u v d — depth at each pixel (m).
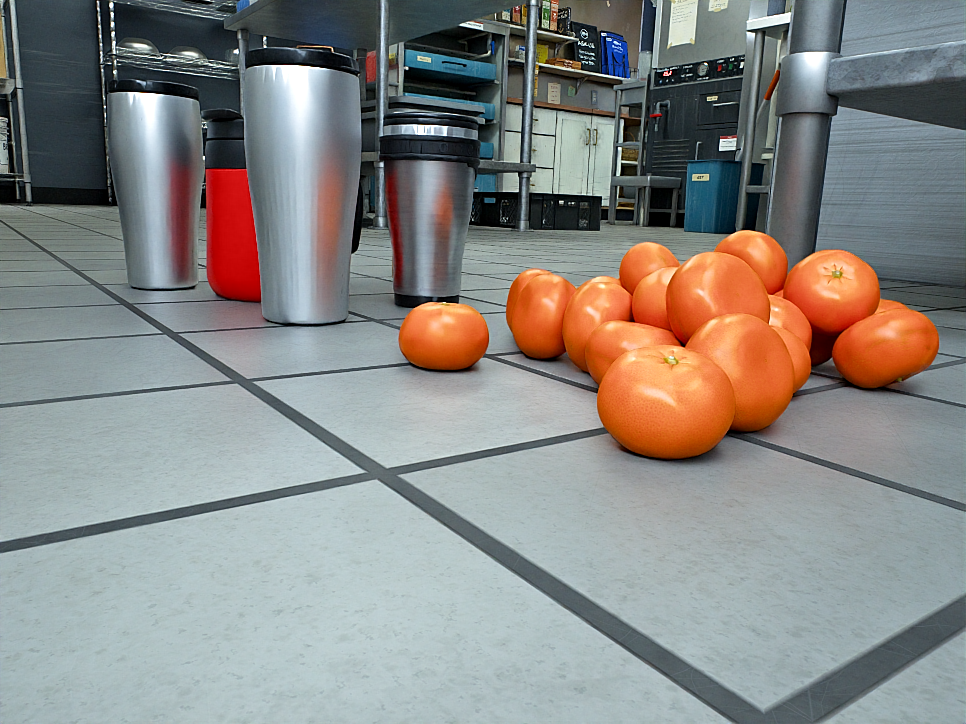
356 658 0.157
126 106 0.683
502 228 3.104
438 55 5.240
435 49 5.547
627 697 0.147
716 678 0.154
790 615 0.180
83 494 0.235
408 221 0.651
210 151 0.656
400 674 0.152
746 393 0.310
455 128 0.635
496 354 0.481
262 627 0.166
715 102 4.316
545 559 0.204
